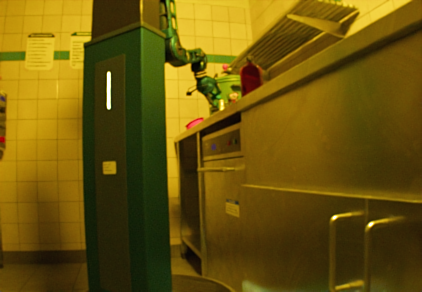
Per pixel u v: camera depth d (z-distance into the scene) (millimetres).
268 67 2273
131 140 803
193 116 2434
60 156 2201
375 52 506
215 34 2531
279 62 2173
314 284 656
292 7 1377
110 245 825
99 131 863
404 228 427
